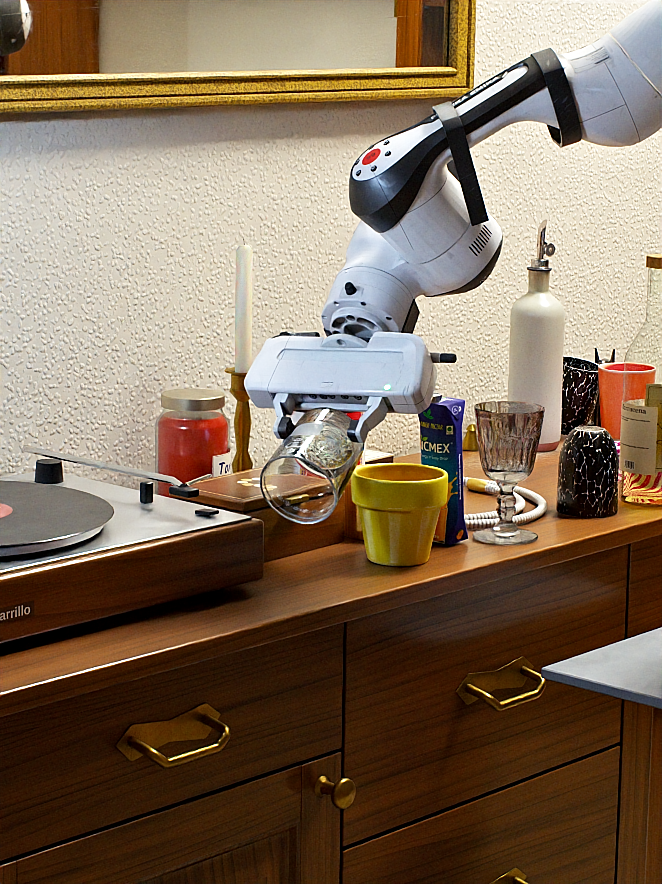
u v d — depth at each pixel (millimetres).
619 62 2296
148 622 2226
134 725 2135
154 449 2724
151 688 2147
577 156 3248
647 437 2739
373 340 2352
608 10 3252
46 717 2055
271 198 2809
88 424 2642
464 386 3135
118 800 2136
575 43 3207
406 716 2431
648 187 3385
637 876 2804
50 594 2134
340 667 2341
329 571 2432
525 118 2311
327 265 2900
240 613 2263
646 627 2741
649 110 2306
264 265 2816
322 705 2329
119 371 2665
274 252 2826
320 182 2868
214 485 2501
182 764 2192
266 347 2407
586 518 2697
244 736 2250
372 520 2447
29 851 2075
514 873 2612
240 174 2764
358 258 2415
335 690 2340
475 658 2504
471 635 2493
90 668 2072
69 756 2082
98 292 2624
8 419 2554
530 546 2556
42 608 2129
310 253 2873
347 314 2380
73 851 2103
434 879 2507
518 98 2300
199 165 2712
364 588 2365
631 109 2302
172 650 2142
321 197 2874
